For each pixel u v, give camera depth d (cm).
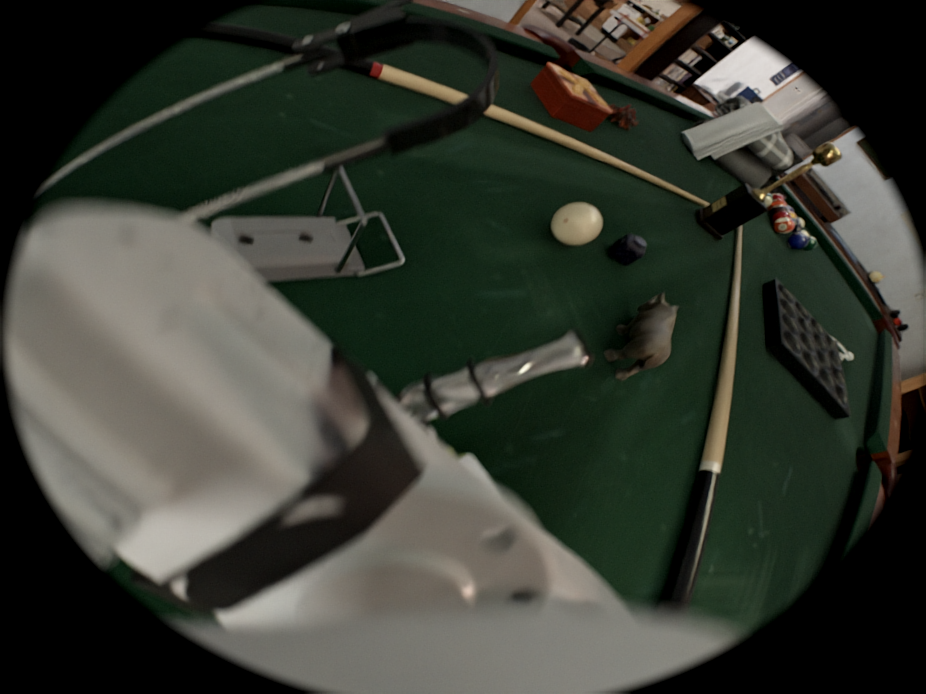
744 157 109.3
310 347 9.5
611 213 56.6
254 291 9.3
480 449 28.0
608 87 96.3
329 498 5.2
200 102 17.3
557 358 14.8
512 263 39.8
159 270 5.9
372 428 5.6
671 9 544.3
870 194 218.7
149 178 25.4
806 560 41.2
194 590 5.0
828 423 62.0
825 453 56.2
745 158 109.6
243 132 31.5
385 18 16.4
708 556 33.5
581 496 30.1
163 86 29.6
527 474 28.8
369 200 34.6
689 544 30.9
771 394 54.8
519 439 30.0
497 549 6.8
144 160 25.8
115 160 24.6
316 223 27.4
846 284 135.4
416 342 29.7
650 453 36.2
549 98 65.0
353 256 29.4
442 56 58.0
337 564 6.1
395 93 45.6
